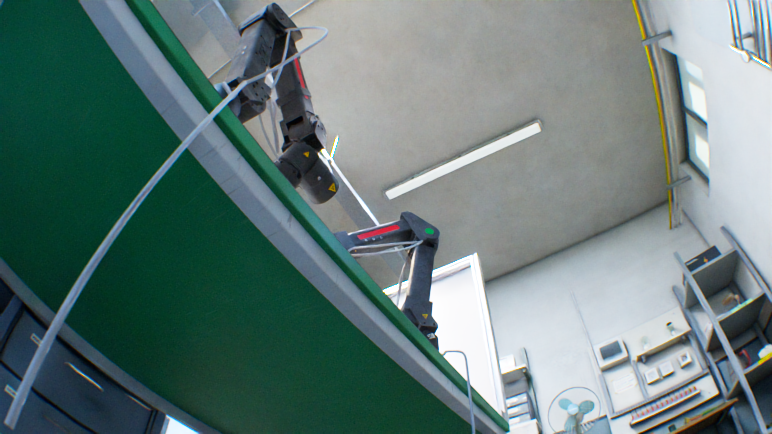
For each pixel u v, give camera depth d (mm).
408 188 2748
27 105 367
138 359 762
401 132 2554
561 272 3024
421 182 2718
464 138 2574
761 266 1547
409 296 837
